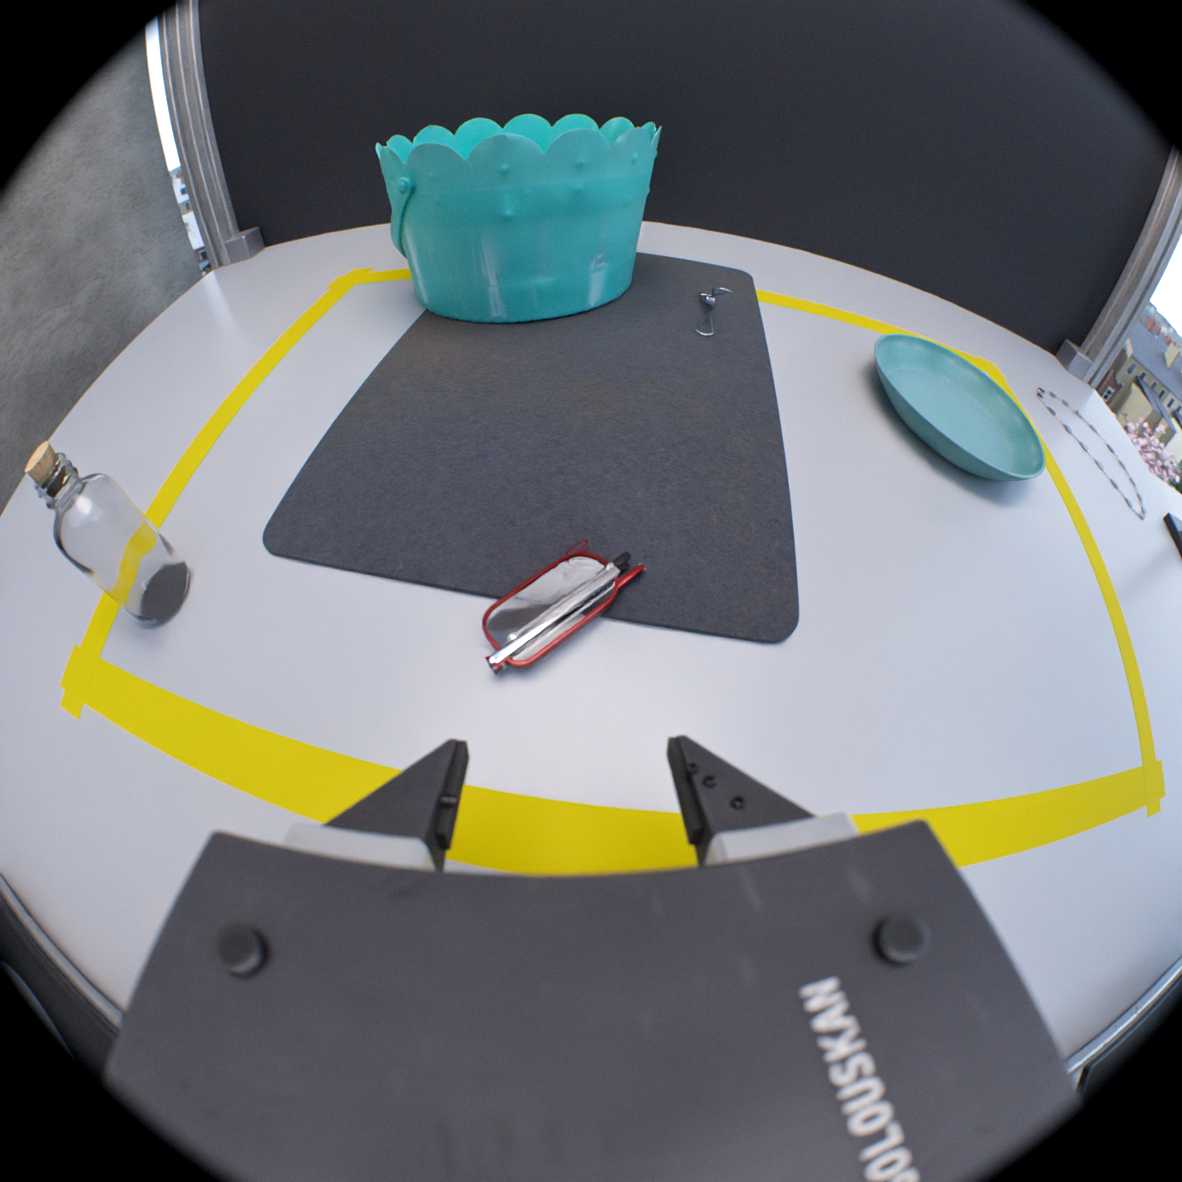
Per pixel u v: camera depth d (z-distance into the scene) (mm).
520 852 131
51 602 154
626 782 145
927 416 259
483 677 161
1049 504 237
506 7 209
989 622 183
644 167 221
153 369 277
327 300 312
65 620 150
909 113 245
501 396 235
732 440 227
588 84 291
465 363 251
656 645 171
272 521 187
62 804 102
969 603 189
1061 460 271
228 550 182
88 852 96
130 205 279
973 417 269
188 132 225
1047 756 147
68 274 233
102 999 55
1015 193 267
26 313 190
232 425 229
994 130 216
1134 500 266
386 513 192
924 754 151
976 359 338
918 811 139
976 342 364
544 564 183
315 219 409
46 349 247
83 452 222
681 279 330
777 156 334
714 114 307
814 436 240
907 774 147
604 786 144
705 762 90
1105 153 147
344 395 241
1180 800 118
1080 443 293
